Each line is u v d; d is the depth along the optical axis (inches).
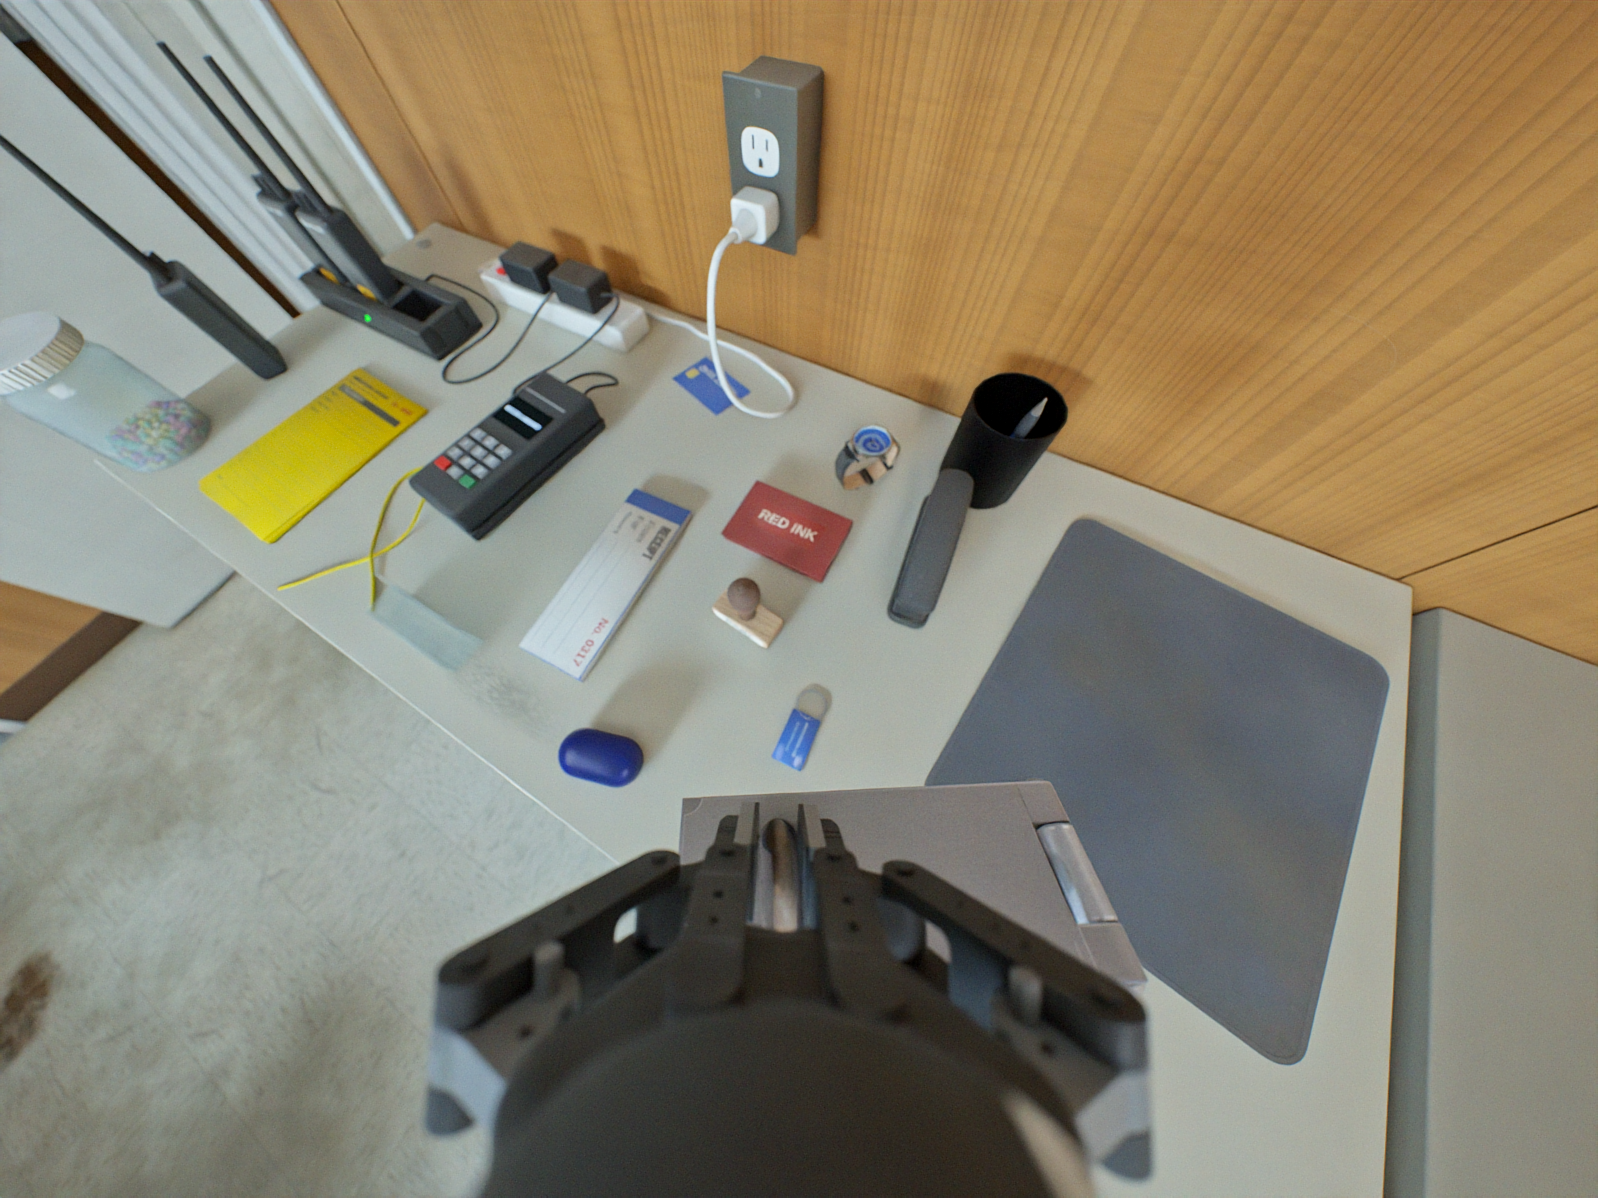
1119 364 15.91
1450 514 14.45
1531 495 13.15
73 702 55.47
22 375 17.28
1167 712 15.03
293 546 19.47
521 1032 3.17
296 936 44.52
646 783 14.98
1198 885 13.08
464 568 18.65
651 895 4.59
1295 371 13.66
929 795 7.32
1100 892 6.40
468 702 16.35
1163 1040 11.86
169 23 42.85
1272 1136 11.07
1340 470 15.03
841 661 16.36
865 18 12.49
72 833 49.32
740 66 14.78
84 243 41.93
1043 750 14.73
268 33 47.71
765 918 6.33
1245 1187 10.75
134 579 53.93
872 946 3.44
